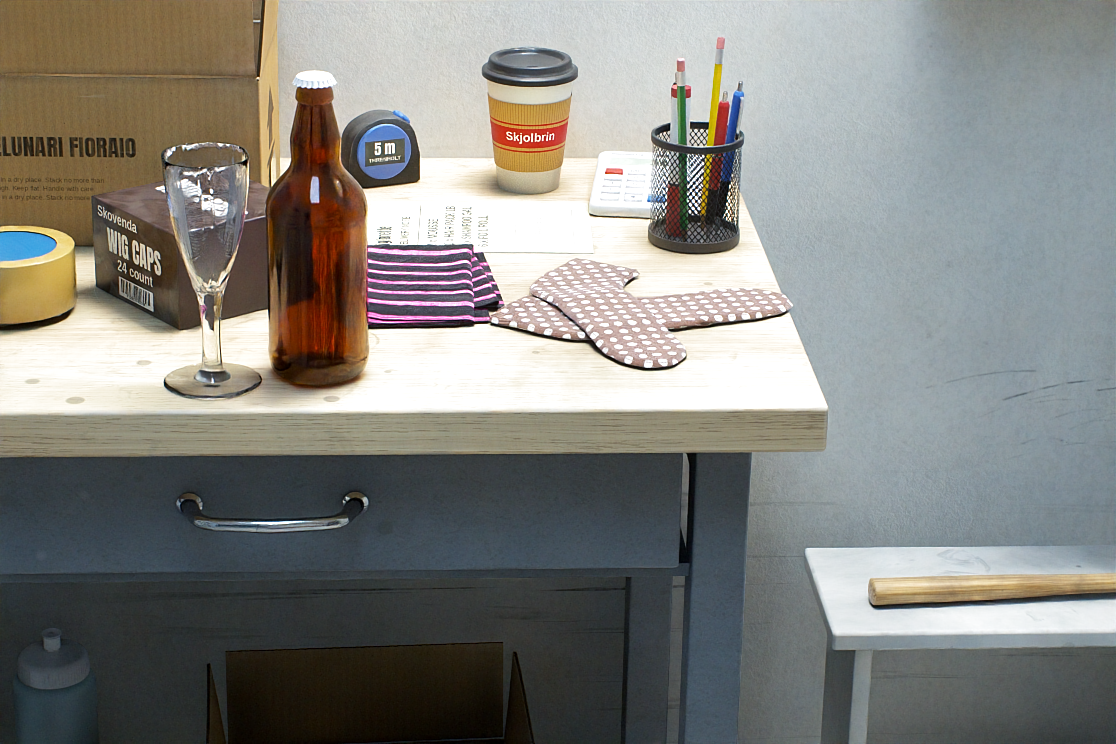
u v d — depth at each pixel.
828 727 2.649
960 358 2.629
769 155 2.535
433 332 2.067
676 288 2.175
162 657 2.697
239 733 2.429
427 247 2.219
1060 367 2.639
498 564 2.031
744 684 2.753
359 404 1.924
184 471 1.984
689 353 2.035
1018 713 2.788
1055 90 2.529
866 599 2.531
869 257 2.581
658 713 2.652
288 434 1.918
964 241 2.581
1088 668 2.773
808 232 2.567
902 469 2.671
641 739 2.662
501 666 2.439
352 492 1.998
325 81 1.887
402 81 2.483
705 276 2.205
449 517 2.013
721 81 2.504
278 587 2.675
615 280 2.168
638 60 2.491
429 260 2.201
